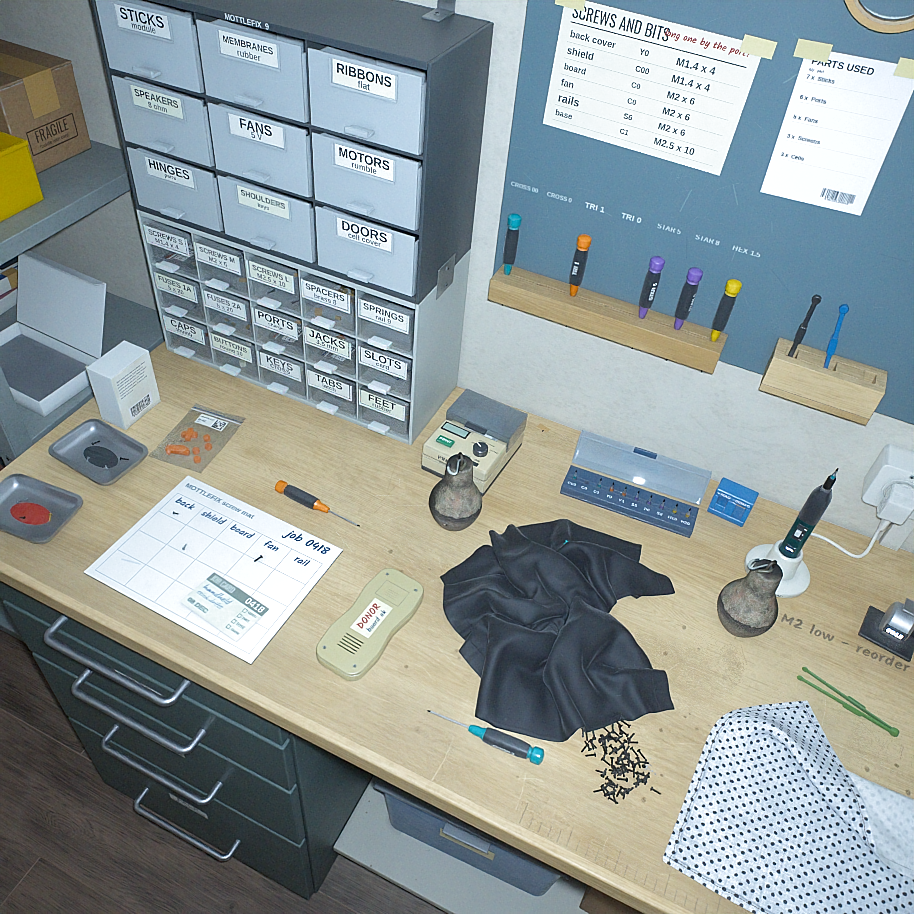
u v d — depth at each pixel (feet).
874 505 3.384
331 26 2.778
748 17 2.541
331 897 5.116
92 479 3.443
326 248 3.281
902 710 3.029
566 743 2.841
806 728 2.942
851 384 3.010
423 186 2.903
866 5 2.389
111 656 3.577
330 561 3.311
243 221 3.386
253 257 3.591
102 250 4.758
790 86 2.612
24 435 3.884
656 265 3.104
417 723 2.853
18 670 6.047
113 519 3.393
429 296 3.342
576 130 3.011
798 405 3.400
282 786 3.635
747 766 2.822
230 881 5.137
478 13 2.956
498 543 3.368
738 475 3.768
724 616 3.128
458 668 3.019
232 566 3.257
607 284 3.367
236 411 3.914
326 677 2.953
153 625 3.051
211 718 3.472
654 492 3.738
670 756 2.835
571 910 4.630
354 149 2.923
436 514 3.376
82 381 4.203
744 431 3.600
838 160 2.687
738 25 2.567
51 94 3.713
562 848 2.588
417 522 3.505
